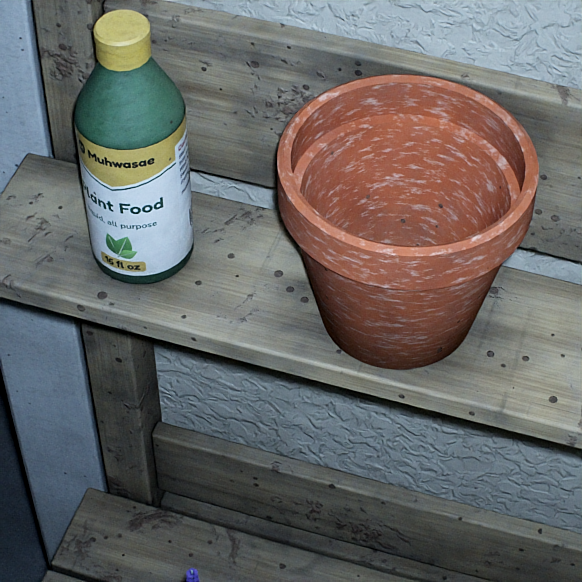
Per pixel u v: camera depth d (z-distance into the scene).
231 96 1.030
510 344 0.993
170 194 0.972
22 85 1.153
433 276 0.868
